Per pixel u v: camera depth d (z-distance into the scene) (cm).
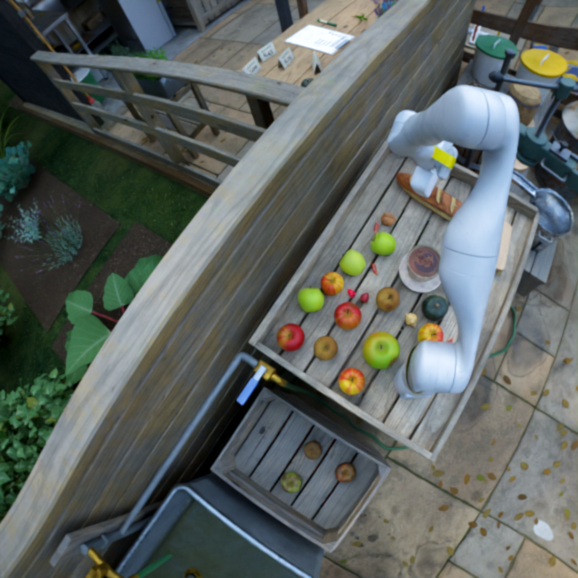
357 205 104.5
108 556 94.3
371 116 101.6
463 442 146.5
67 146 295.4
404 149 67.7
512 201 92.1
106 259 230.2
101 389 60.4
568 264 162.8
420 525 136.7
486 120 36.6
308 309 91.2
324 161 89.6
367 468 104.1
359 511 87.3
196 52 296.8
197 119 151.8
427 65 125.8
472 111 36.2
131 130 268.1
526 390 147.5
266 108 162.4
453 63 168.8
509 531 125.1
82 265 232.4
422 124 51.8
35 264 245.4
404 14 85.3
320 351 86.4
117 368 61.3
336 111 80.2
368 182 105.0
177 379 80.7
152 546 95.5
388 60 89.6
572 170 78.9
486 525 129.0
